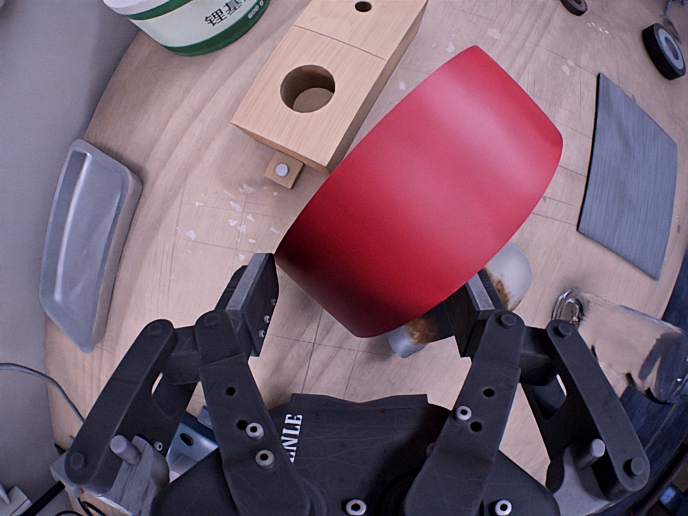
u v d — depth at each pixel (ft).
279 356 0.810
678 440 3.916
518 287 0.582
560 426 0.196
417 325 0.686
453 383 0.802
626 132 0.666
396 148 0.264
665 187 0.676
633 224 0.704
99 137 0.751
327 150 0.574
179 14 0.486
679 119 0.641
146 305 0.811
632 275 0.740
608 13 0.609
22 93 0.410
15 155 0.490
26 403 0.750
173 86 0.727
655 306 0.748
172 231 0.779
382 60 0.545
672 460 4.037
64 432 0.946
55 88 0.527
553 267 0.751
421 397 0.209
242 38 0.704
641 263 0.717
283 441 0.178
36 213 0.675
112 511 1.029
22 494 0.532
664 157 0.661
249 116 0.570
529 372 0.255
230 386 0.194
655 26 0.507
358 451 0.171
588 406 0.167
